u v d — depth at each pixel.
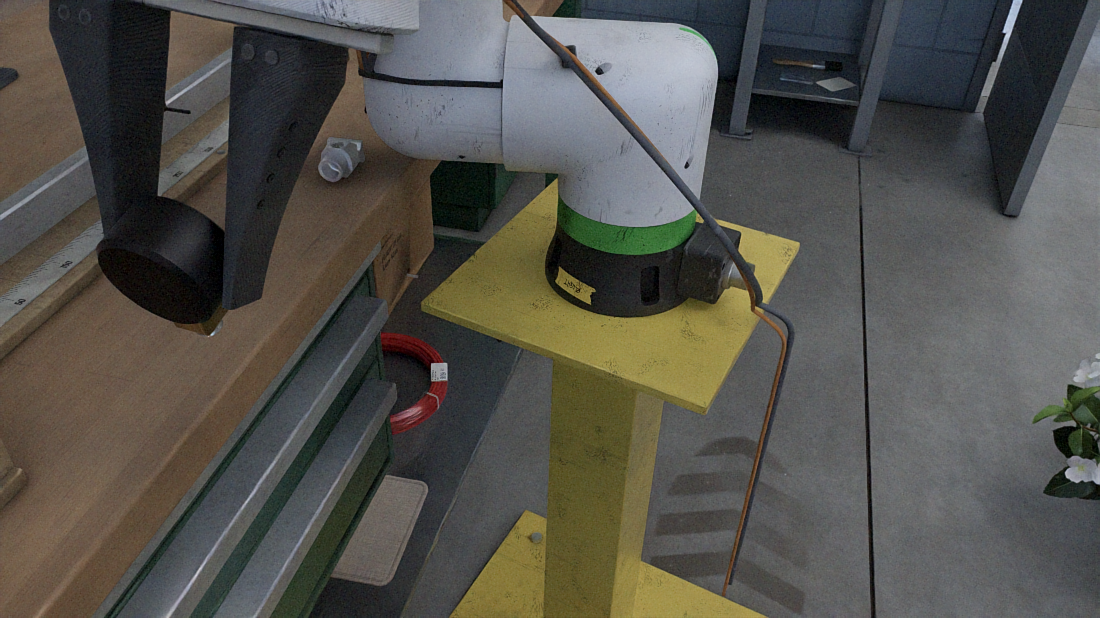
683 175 0.776
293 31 0.256
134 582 0.626
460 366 1.692
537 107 0.732
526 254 0.923
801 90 2.760
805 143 2.846
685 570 1.539
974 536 1.615
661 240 0.810
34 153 0.852
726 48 3.163
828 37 3.050
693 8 3.110
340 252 0.737
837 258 2.325
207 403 0.587
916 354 2.021
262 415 0.762
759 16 2.626
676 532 1.604
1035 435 1.825
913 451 1.780
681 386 0.768
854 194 2.594
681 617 1.452
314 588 0.952
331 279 0.729
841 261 2.314
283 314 0.665
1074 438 1.493
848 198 2.575
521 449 1.756
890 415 1.860
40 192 0.711
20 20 1.126
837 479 1.715
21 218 0.696
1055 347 2.055
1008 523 1.641
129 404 0.585
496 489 1.673
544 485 1.684
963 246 2.387
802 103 3.089
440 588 1.498
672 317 0.845
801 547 1.585
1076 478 1.425
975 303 2.183
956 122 3.000
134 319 0.655
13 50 1.049
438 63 0.723
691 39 0.740
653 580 1.507
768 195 2.576
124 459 0.547
